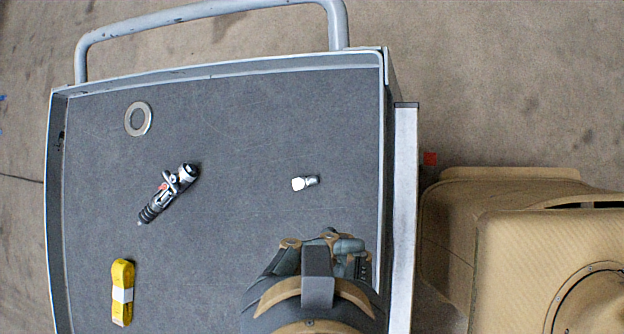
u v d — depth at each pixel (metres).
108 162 0.513
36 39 1.791
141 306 0.491
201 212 0.467
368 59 0.401
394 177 0.419
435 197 0.889
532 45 1.116
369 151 0.414
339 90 0.425
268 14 1.372
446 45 1.198
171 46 1.485
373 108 0.415
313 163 0.430
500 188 0.720
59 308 0.515
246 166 0.452
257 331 0.178
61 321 0.515
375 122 0.414
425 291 1.192
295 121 0.438
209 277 0.461
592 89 1.051
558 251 0.312
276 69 0.445
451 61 1.193
